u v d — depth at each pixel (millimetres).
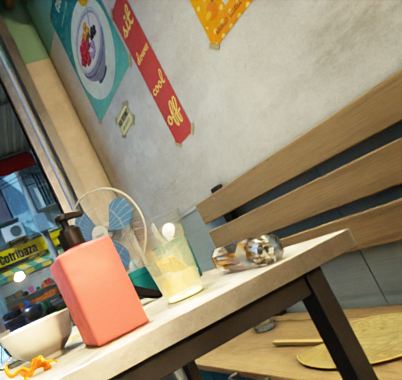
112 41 1590
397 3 708
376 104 757
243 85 1089
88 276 461
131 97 1631
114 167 2046
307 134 914
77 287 455
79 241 490
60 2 1857
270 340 1084
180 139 1442
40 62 2225
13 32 2223
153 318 484
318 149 904
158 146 1594
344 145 845
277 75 982
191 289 550
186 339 456
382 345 744
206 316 424
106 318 456
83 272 460
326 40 844
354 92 834
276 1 909
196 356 455
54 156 2112
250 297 440
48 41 2166
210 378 1177
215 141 1280
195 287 552
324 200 943
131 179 1926
